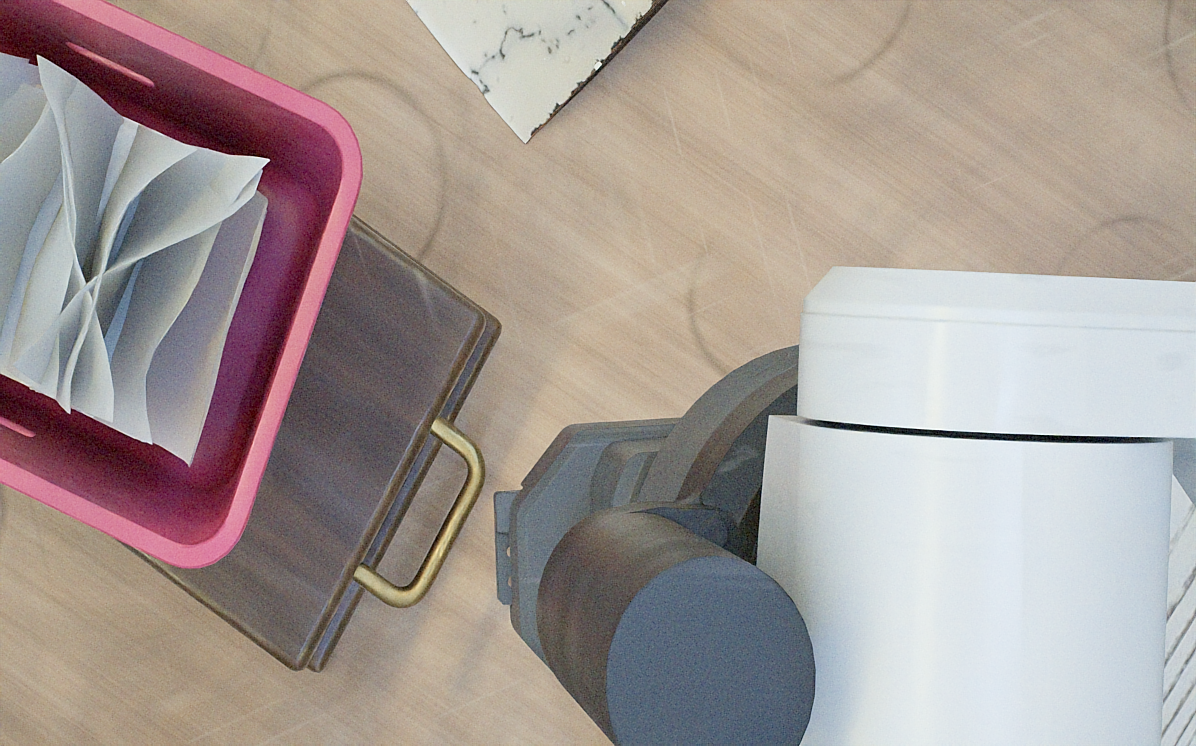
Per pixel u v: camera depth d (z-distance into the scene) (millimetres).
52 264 851
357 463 967
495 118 1035
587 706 507
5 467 881
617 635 472
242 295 967
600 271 1033
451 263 1033
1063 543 481
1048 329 479
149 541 880
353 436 967
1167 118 1033
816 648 498
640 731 473
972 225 1033
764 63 1035
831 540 494
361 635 1029
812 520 500
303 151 925
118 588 1030
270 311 966
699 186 1033
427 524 1030
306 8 1036
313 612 965
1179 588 941
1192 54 1034
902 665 484
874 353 487
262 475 881
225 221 888
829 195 1033
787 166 1034
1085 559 482
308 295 882
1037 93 1034
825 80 1034
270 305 966
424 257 1033
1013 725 480
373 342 968
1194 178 1033
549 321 1032
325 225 891
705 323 1032
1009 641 480
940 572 481
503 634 1029
